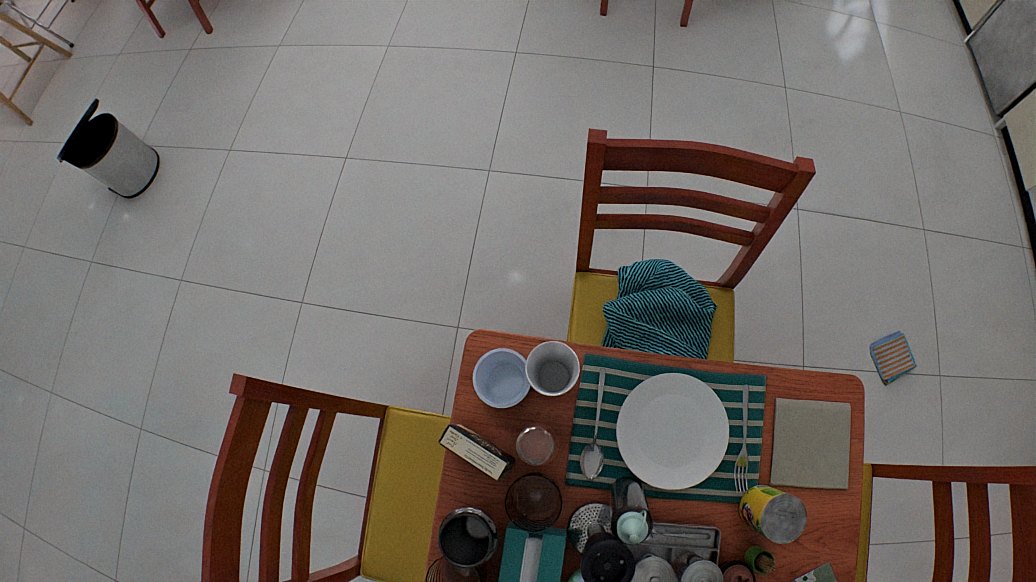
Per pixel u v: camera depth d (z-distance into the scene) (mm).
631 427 771
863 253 1702
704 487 748
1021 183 1799
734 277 1128
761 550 679
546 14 2098
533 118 1891
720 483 749
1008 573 1260
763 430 782
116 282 1636
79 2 2317
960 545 1314
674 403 789
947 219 1759
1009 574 1259
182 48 2086
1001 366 1538
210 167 1823
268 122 1898
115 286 1630
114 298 1612
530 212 1748
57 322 1566
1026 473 632
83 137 1578
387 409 1074
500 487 751
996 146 1904
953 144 1896
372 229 1722
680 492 745
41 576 1194
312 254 1687
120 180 1659
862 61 2047
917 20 2182
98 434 1418
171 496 1361
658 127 1881
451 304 1627
